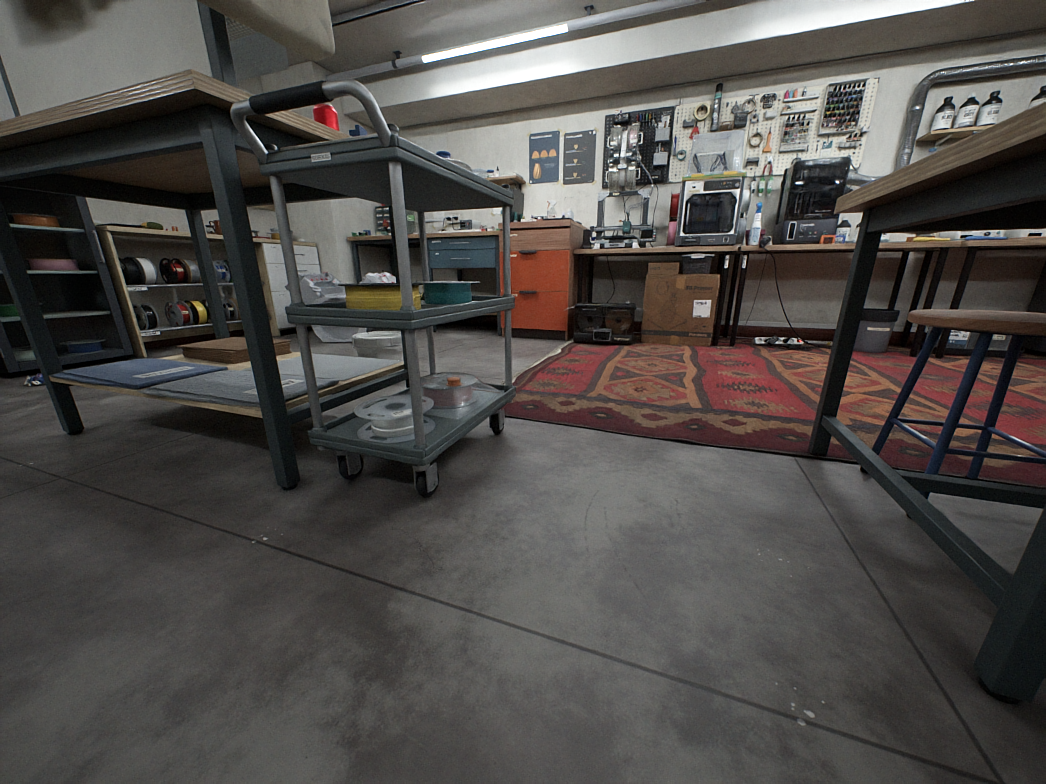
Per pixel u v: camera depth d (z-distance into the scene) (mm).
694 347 2942
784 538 830
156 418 1526
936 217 734
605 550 795
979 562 565
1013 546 805
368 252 4109
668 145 3200
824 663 564
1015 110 2509
